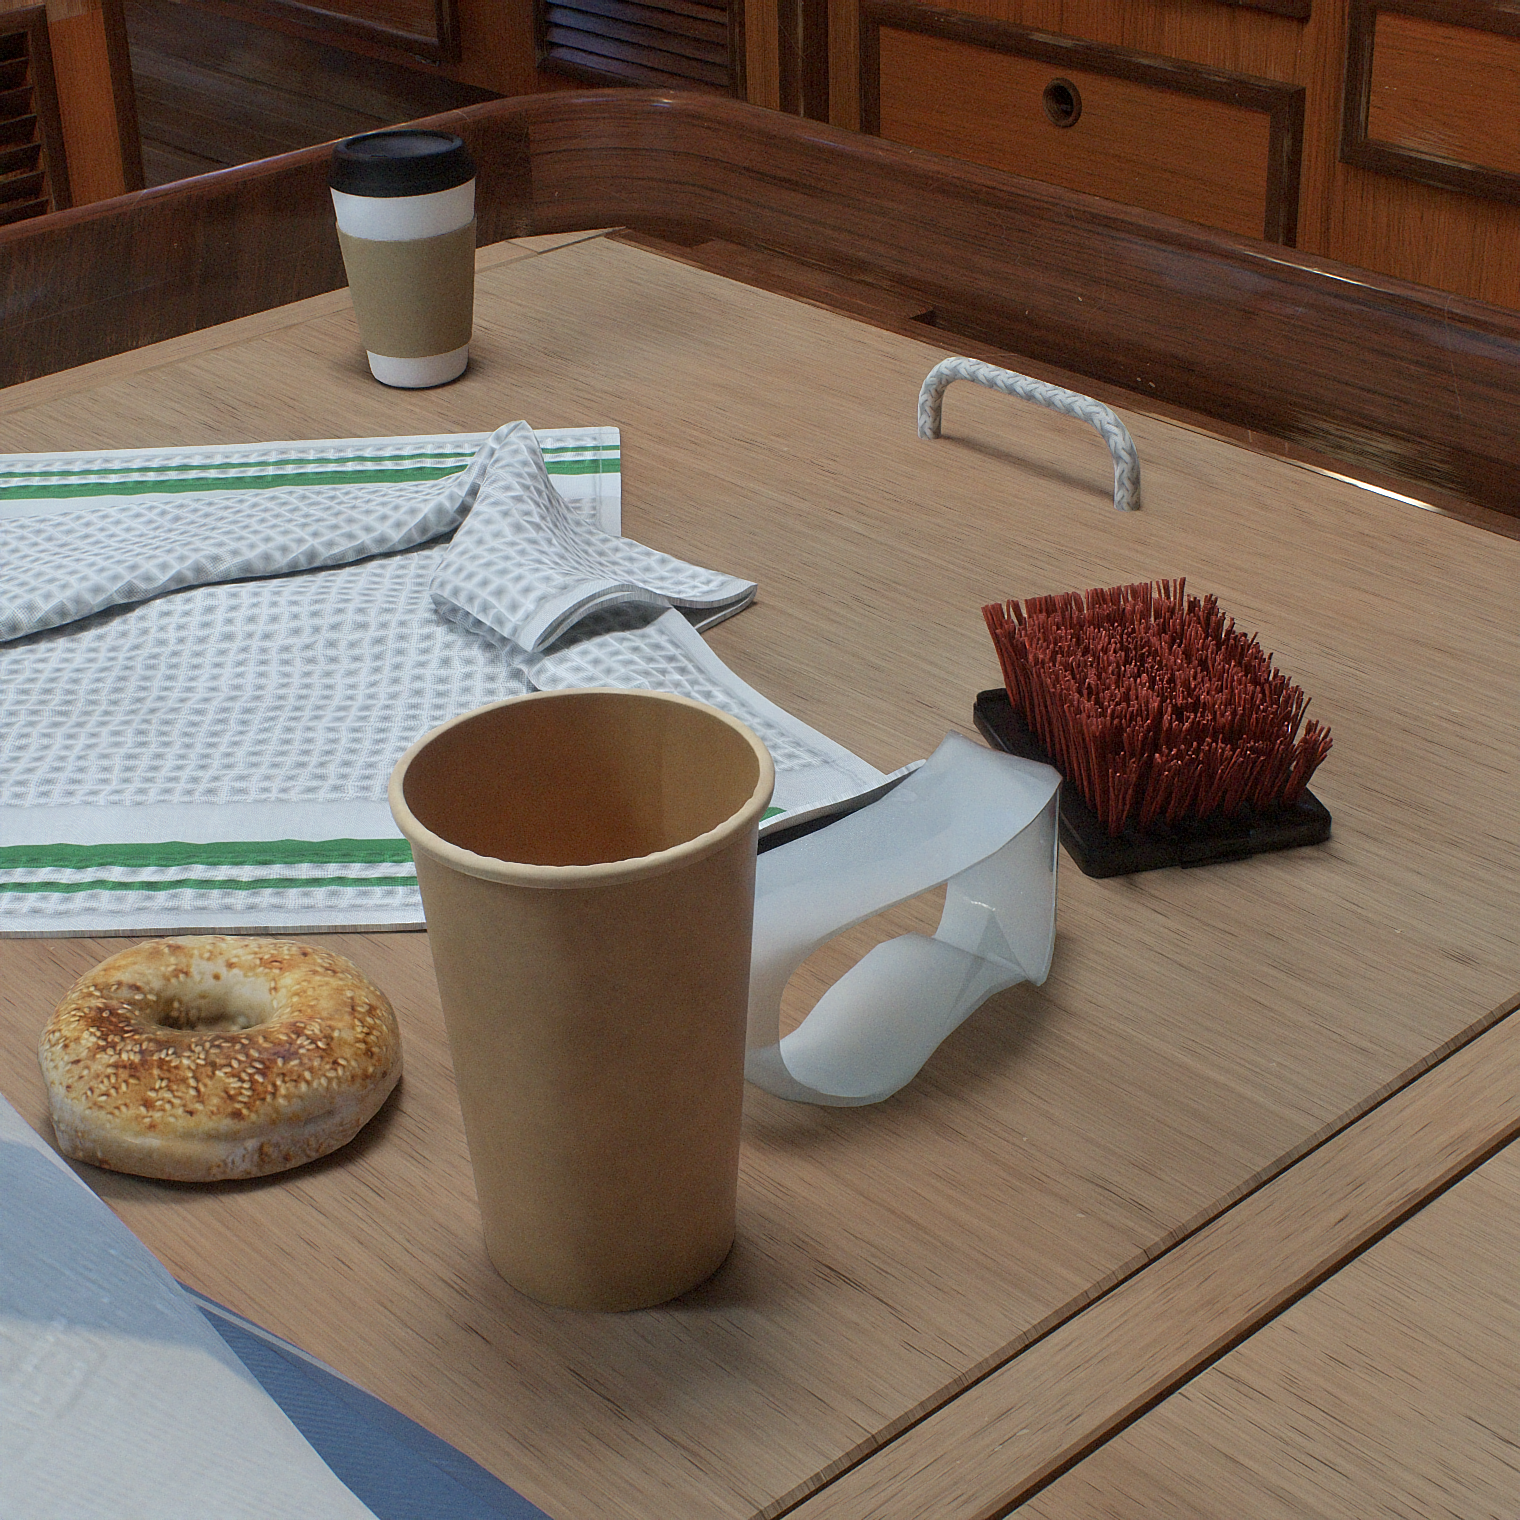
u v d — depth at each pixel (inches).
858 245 53.05
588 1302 26.52
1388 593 40.40
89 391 49.14
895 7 100.23
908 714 37.40
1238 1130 28.93
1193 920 32.60
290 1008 29.24
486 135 55.00
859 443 46.01
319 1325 26.52
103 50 82.54
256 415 47.86
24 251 48.82
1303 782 33.73
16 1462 5.00
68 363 50.22
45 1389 5.35
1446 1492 24.17
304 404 48.26
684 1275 26.68
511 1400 25.52
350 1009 29.19
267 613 39.67
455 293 47.93
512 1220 26.34
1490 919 32.45
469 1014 25.15
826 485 44.46
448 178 46.77
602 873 23.63
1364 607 40.00
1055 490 44.06
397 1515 9.70
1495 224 83.27
